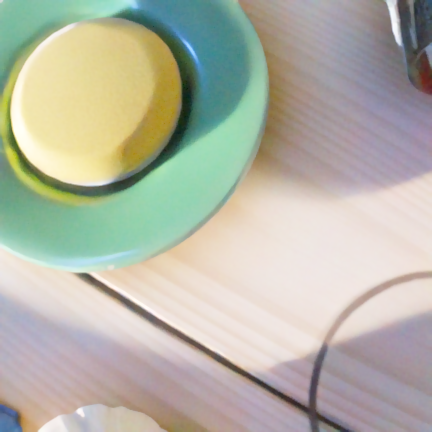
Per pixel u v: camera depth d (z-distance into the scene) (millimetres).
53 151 212
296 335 217
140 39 218
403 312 215
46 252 212
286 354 216
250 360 217
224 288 223
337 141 230
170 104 216
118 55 216
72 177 215
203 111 219
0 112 229
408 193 223
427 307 214
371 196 224
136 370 220
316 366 213
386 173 225
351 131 230
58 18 234
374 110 231
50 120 214
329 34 239
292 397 214
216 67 221
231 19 223
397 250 219
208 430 213
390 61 234
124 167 214
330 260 221
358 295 217
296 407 213
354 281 219
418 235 219
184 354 219
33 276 231
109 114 212
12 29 234
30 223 216
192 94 226
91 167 212
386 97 231
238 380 216
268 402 213
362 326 215
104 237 212
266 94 215
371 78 233
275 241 224
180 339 222
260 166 231
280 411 212
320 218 224
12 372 224
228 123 216
